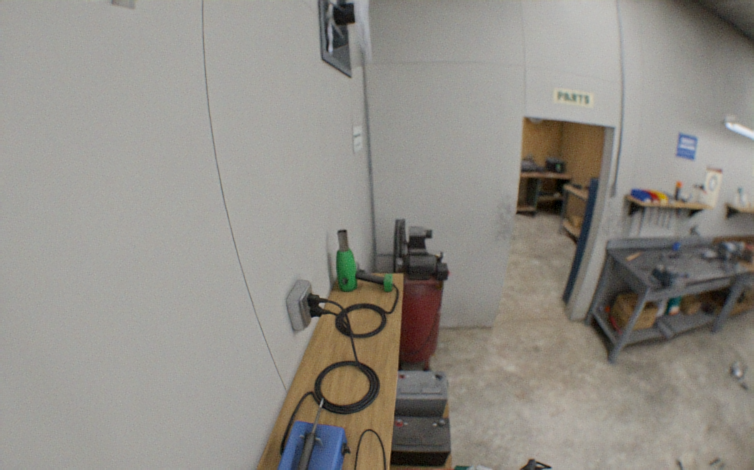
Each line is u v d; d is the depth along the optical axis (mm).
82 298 179
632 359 1769
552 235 4455
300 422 489
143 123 253
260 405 501
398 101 1911
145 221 270
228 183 444
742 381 867
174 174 317
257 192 545
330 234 1090
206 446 316
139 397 225
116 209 227
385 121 1983
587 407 1514
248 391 466
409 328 1939
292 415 565
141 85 238
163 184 298
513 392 1841
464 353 2328
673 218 1816
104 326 201
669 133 1552
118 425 184
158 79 263
